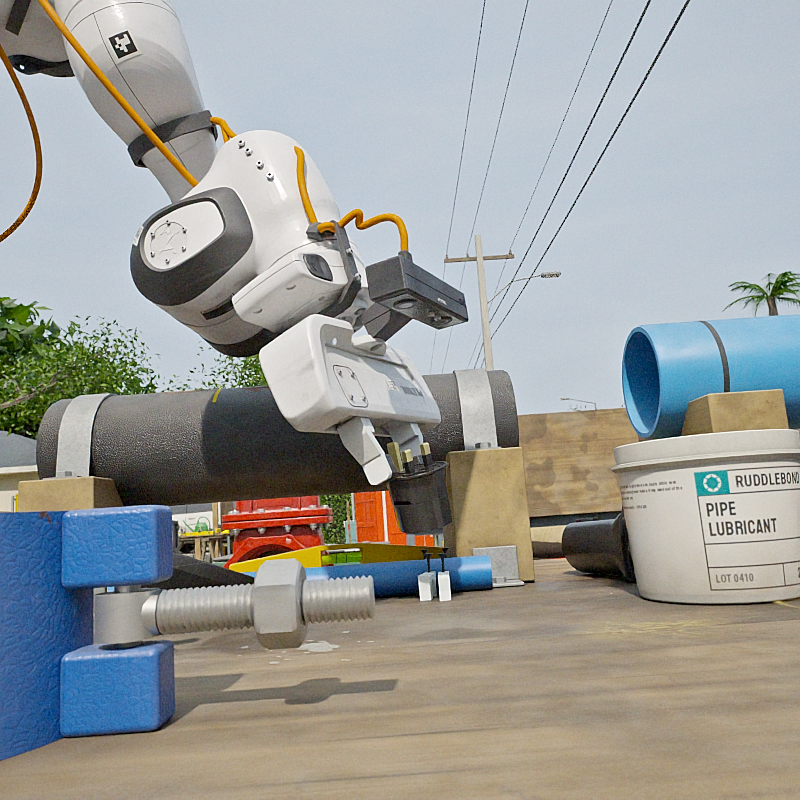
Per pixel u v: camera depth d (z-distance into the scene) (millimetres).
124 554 240
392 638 383
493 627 396
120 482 691
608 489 3186
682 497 430
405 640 374
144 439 686
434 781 173
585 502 3177
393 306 501
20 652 223
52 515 240
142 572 240
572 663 291
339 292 532
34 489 639
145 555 240
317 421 460
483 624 409
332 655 345
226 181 569
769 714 207
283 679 299
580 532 635
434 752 194
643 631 351
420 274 500
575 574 667
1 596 221
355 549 3147
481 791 165
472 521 634
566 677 268
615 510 3171
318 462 690
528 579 626
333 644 377
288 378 463
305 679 296
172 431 688
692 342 688
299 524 2580
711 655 288
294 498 2641
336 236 552
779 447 426
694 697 230
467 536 632
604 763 177
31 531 232
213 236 542
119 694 233
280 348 473
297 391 458
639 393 789
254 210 555
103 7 610
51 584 236
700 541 423
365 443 495
